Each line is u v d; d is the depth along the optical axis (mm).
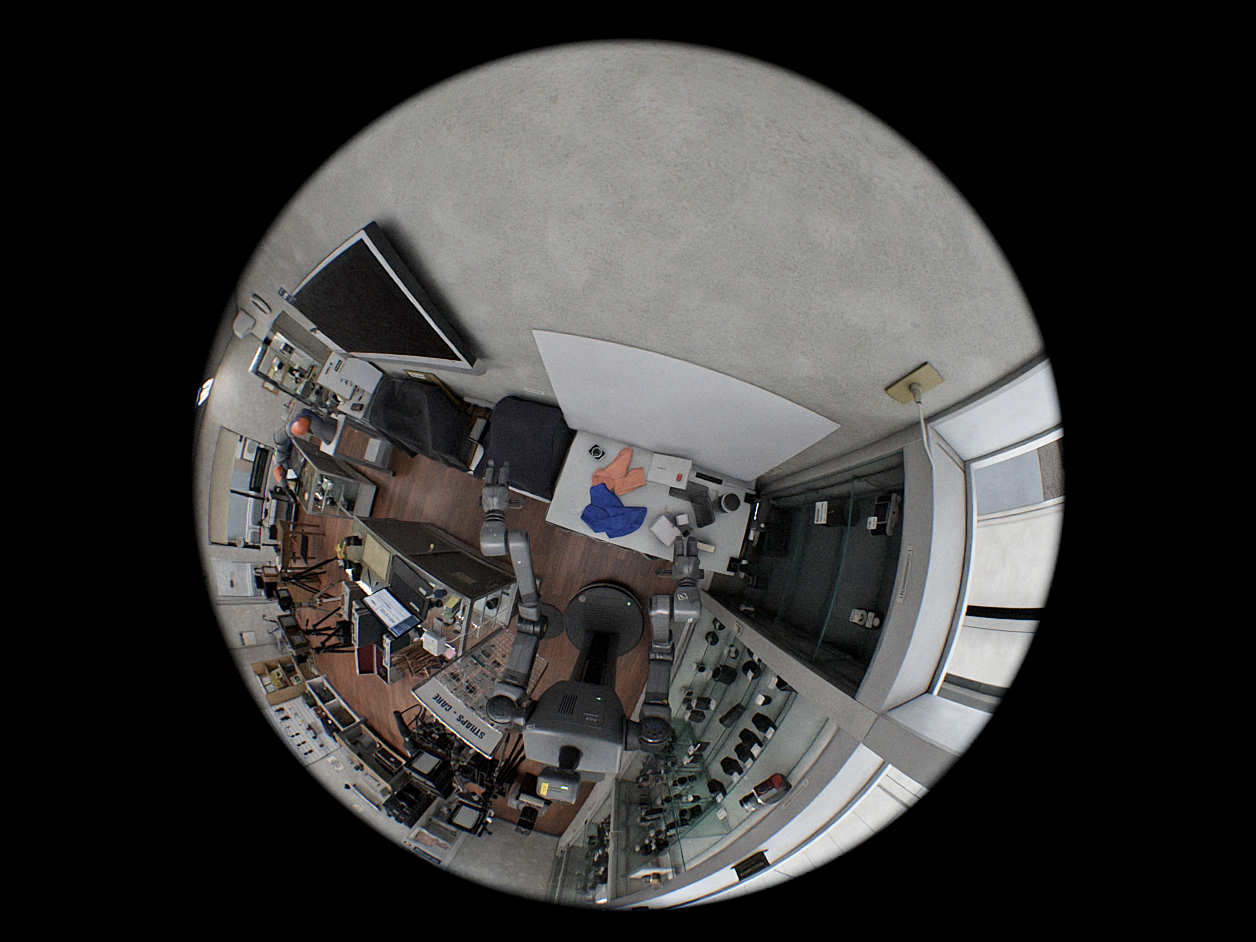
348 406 1011
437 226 229
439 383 1023
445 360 591
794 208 141
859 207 90
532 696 1670
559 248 299
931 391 236
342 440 2186
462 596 1040
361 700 1337
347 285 235
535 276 367
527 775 1333
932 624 203
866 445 503
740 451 797
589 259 316
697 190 167
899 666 196
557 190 192
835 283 207
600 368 620
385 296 301
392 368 993
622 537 962
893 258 116
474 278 376
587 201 210
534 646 725
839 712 260
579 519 975
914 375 237
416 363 651
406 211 172
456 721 523
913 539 291
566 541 1993
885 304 182
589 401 799
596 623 1617
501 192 187
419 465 2115
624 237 264
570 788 241
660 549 953
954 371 164
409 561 1057
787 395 488
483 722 607
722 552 950
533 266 343
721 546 955
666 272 311
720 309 349
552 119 79
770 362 419
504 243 290
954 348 137
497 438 973
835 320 262
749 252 230
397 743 1221
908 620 231
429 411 966
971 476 246
